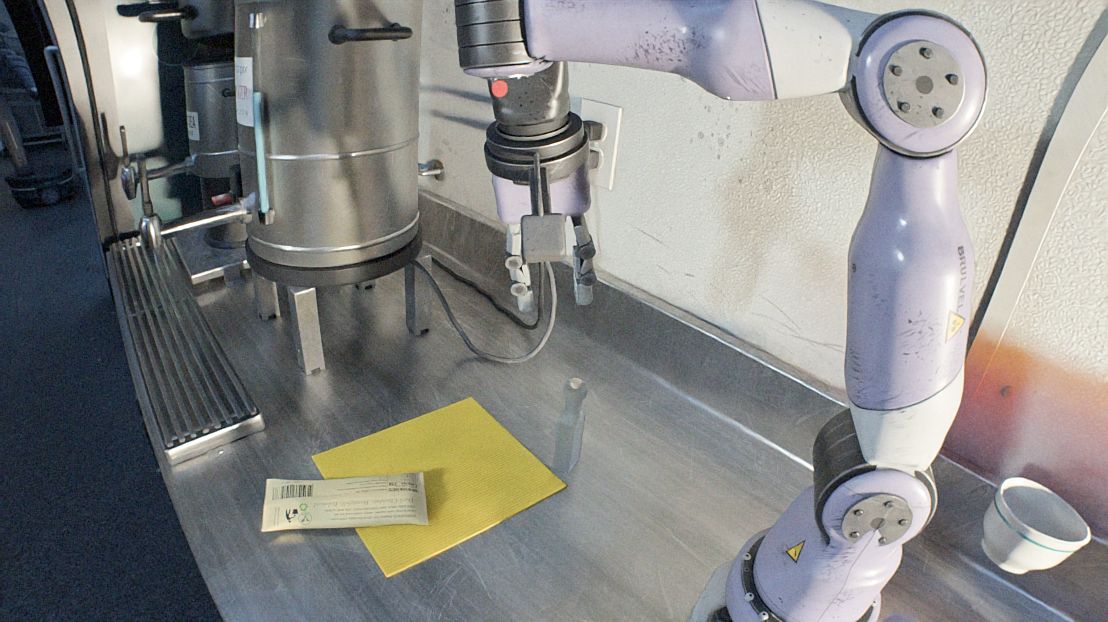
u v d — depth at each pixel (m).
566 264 0.827
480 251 0.971
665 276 0.746
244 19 0.523
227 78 0.796
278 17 0.508
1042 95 0.370
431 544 0.493
